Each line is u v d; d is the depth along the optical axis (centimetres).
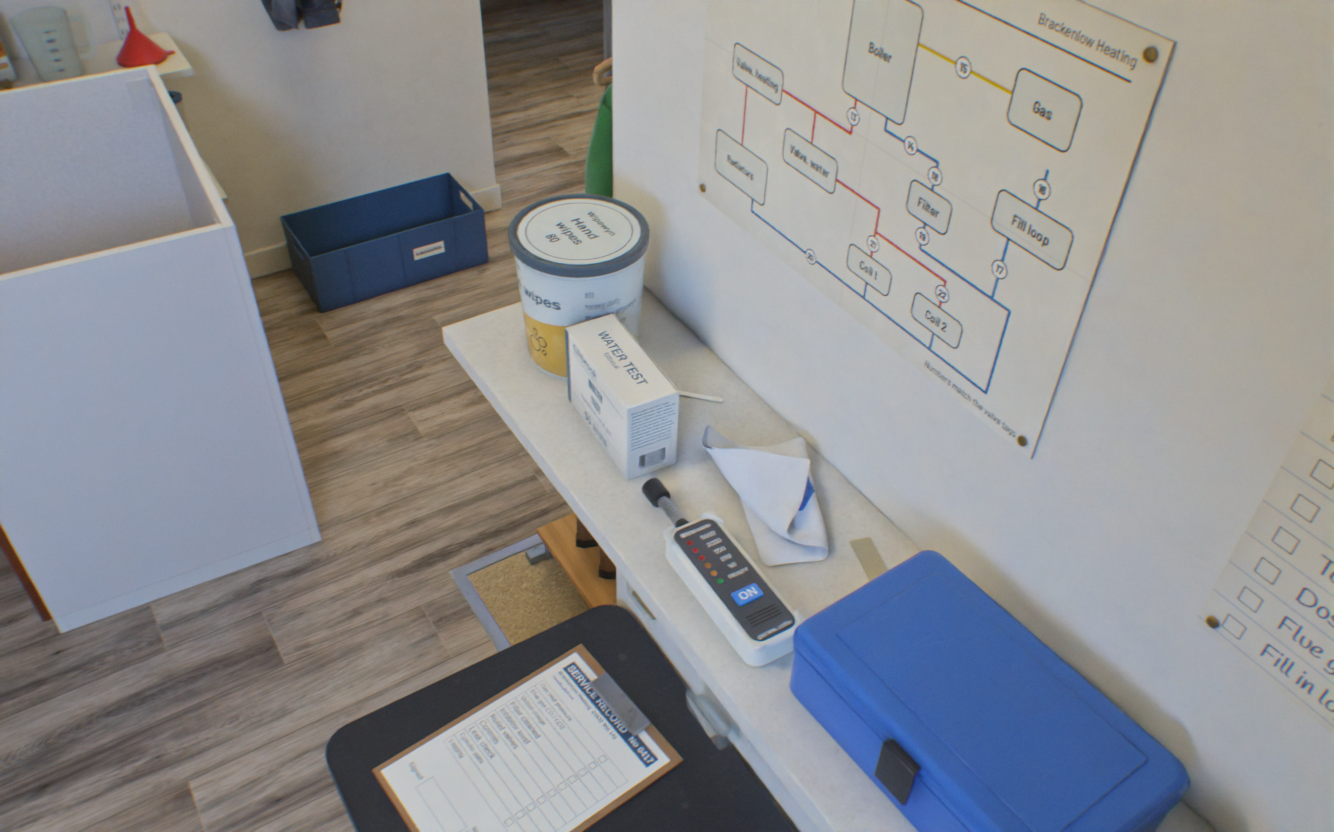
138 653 236.9
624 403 90.5
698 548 86.4
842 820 72.4
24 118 246.7
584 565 243.7
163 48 279.6
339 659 237.2
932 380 81.7
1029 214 68.0
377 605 248.5
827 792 73.9
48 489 217.6
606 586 239.4
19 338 196.5
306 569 255.8
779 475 92.6
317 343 319.9
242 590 250.6
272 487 245.6
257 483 242.8
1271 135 53.4
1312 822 65.8
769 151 89.5
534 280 98.5
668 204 107.7
